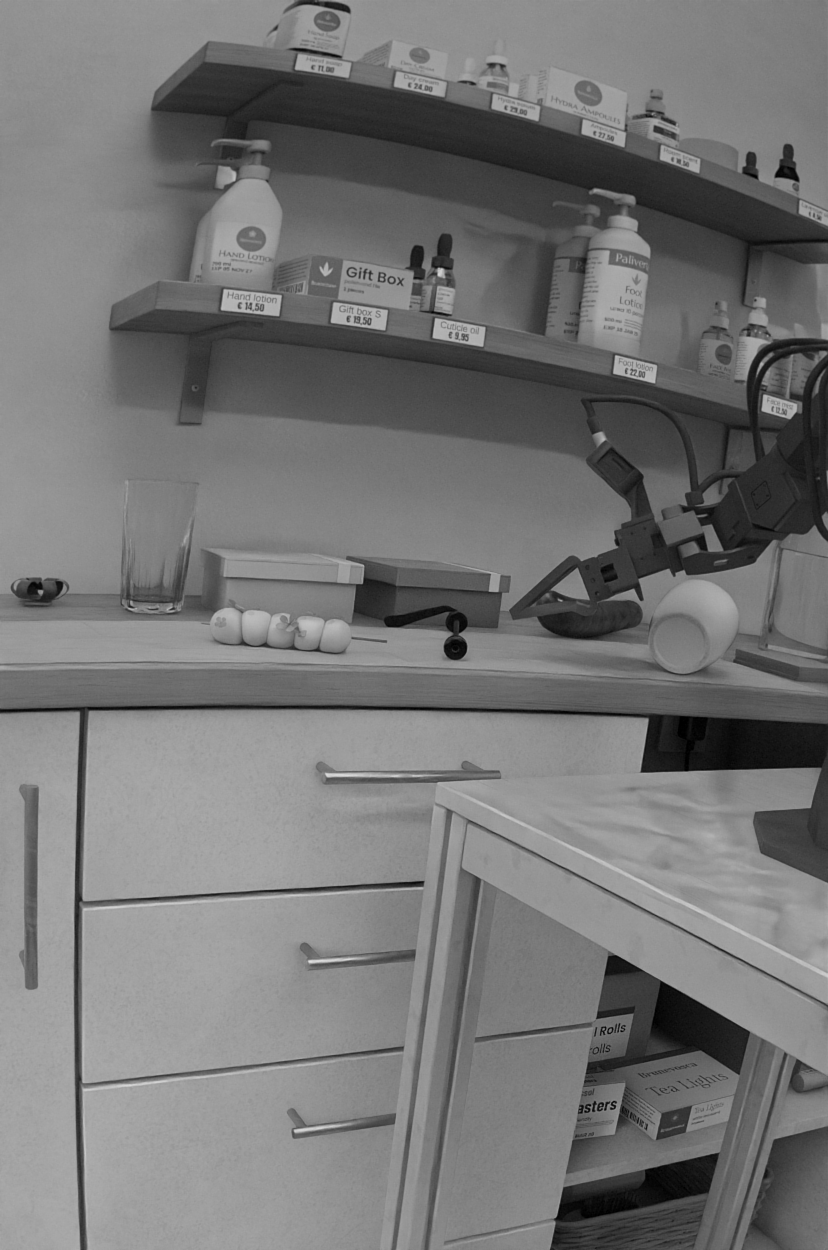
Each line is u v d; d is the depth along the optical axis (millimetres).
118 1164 975
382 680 909
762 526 949
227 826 907
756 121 1301
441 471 1334
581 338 1190
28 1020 890
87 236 1039
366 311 1020
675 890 710
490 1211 1195
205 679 844
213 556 1113
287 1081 1022
